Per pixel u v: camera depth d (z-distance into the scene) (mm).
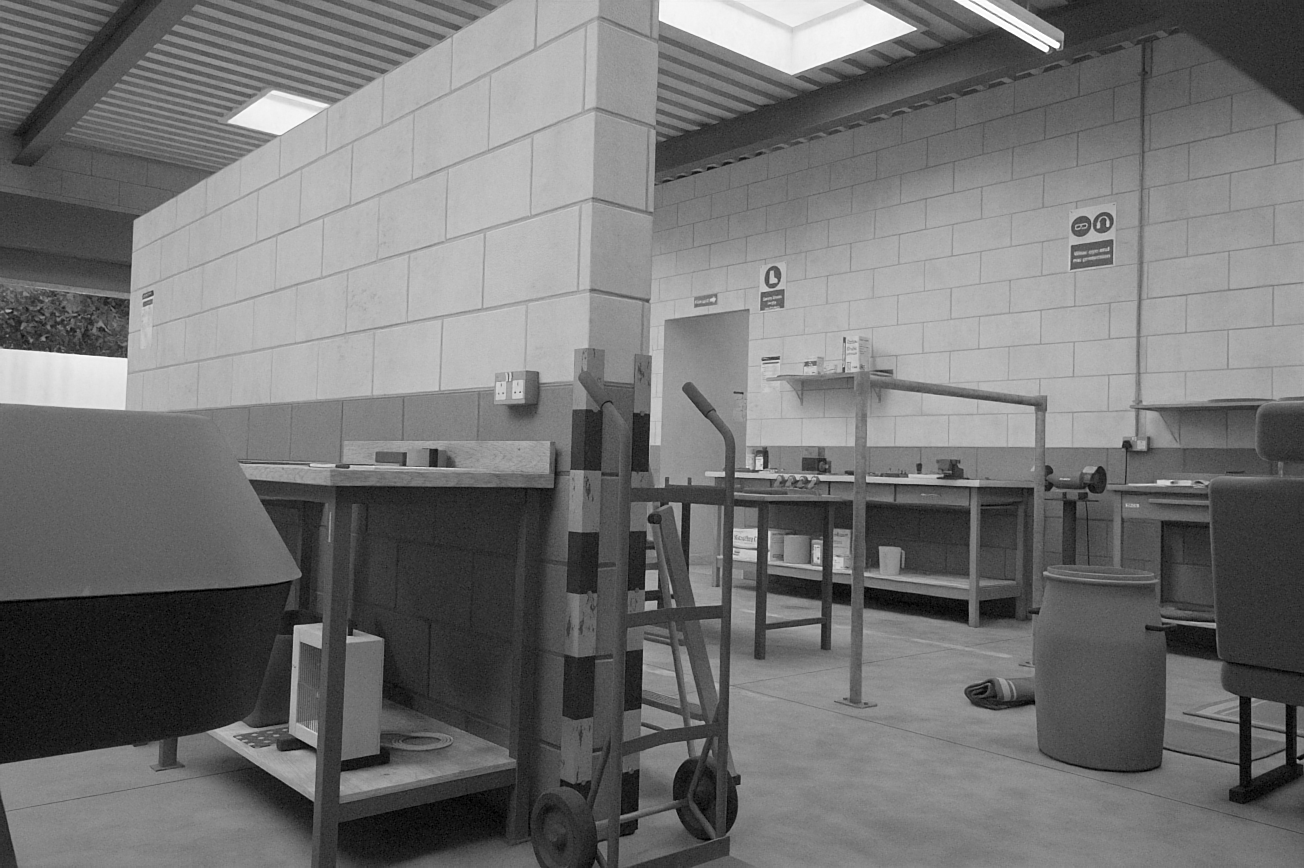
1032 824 2743
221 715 1203
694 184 9298
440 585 2980
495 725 2730
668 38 6454
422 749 2554
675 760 3226
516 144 2778
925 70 6568
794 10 6672
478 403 2870
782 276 8426
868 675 4672
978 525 6277
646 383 2611
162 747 3009
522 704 2508
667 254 9537
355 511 3425
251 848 2419
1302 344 5566
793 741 3495
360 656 2386
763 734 3574
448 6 6102
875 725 3752
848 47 6545
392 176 3333
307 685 2507
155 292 5311
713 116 7834
